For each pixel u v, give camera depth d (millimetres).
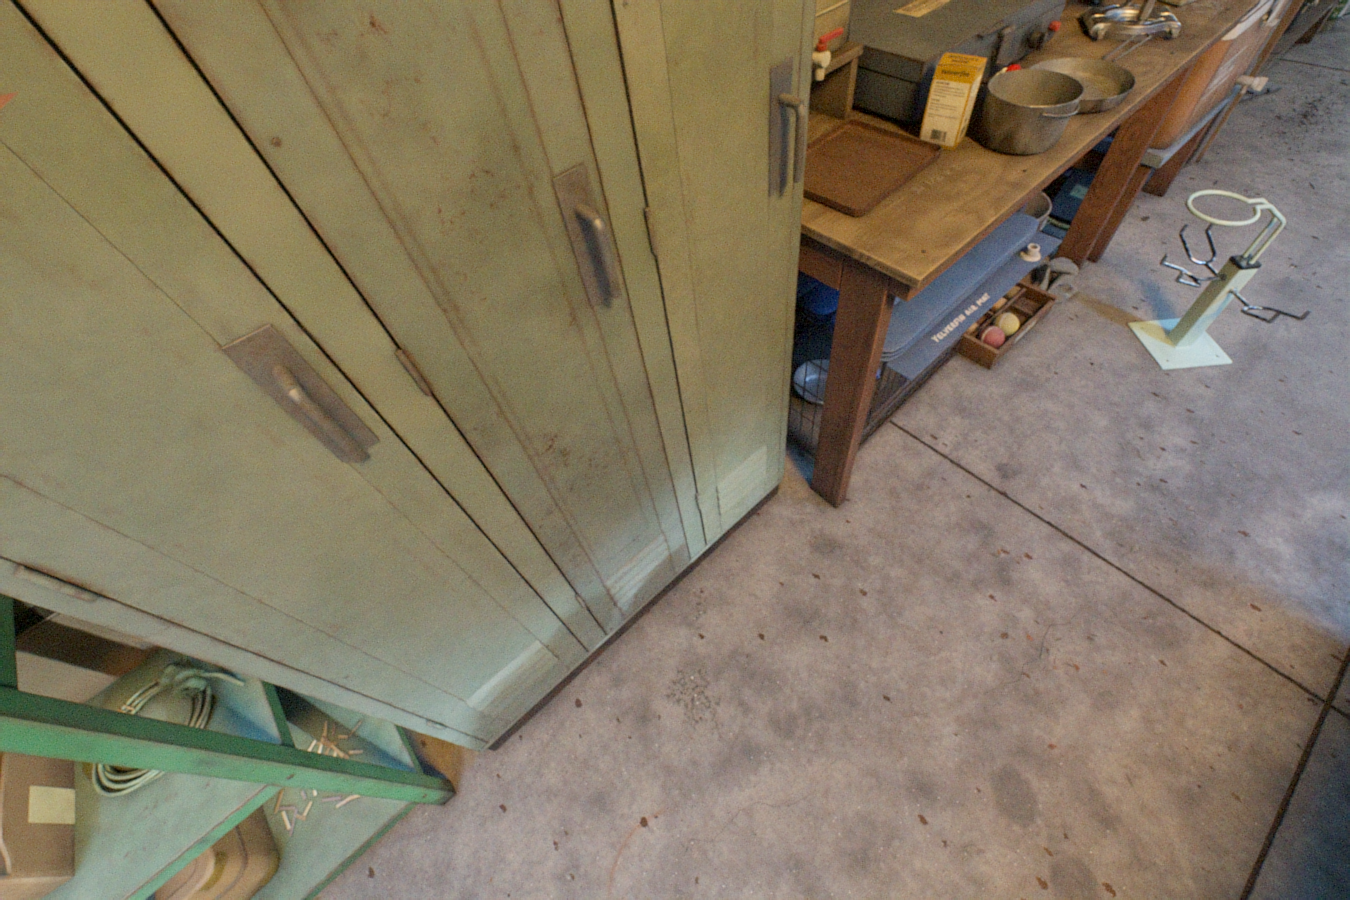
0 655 503
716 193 690
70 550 427
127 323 375
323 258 435
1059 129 954
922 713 1168
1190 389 1598
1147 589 1276
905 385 1553
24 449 375
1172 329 1690
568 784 1152
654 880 1044
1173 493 1410
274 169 383
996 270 1264
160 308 382
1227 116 2128
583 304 643
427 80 415
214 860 891
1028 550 1357
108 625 480
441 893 1063
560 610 1022
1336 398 1532
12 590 417
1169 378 1628
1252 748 1076
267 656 615
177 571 493
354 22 368
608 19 483
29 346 349
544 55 461
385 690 794
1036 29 1173
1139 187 1733
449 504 675
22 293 334
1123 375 1651
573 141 522
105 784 747
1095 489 1438
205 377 424
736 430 1099
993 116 971
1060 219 2112
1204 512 1372
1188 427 1522
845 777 1113
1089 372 1671
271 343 440
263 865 975
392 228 456
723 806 1103
